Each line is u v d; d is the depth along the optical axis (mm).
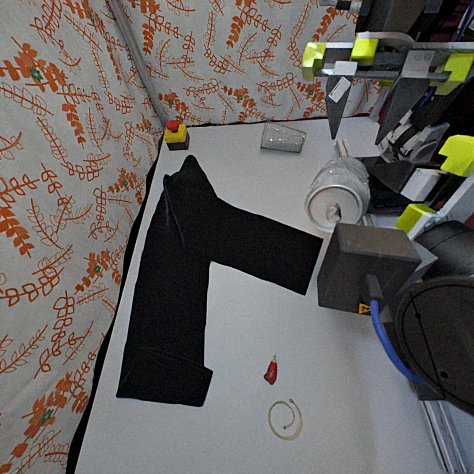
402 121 431
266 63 628
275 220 567
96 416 386
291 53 601
